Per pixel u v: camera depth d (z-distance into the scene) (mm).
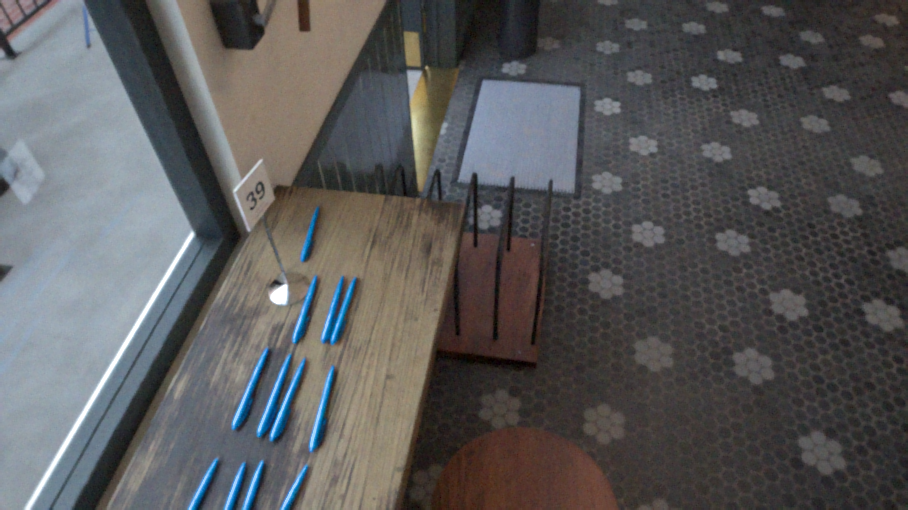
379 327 972
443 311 1010
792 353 2010
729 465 1769
